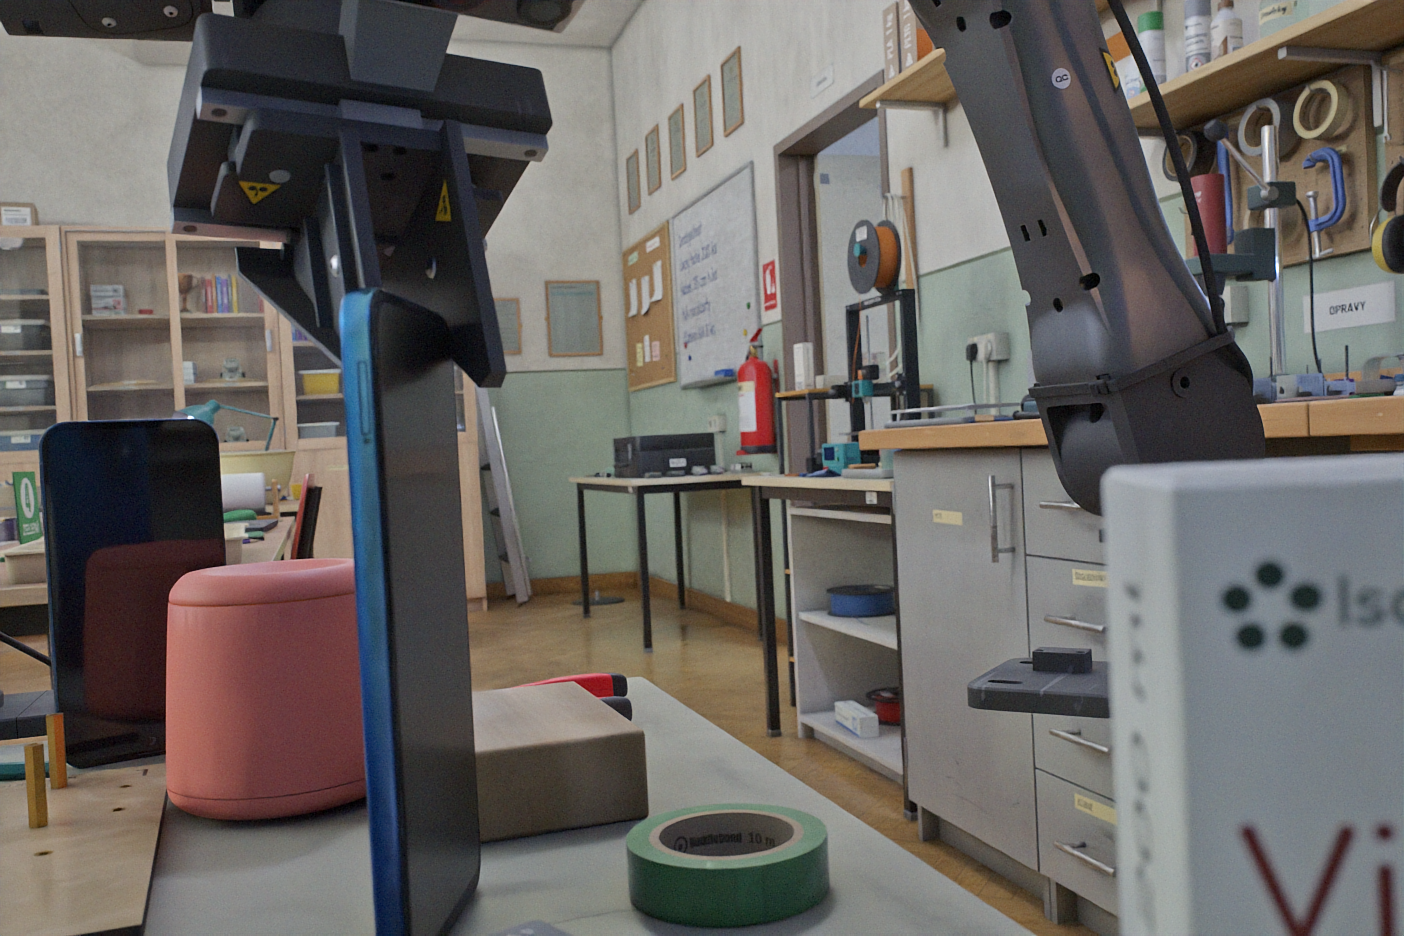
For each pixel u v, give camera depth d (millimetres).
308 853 384
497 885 347
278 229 378
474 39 7080
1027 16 460
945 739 2349
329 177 327
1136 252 476
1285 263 2340
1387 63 2096
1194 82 2256
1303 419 1362
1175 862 110
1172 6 2636
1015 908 2131
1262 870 107
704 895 308
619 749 398
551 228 7251
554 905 329
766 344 5111
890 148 3935
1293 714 106
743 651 4921
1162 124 458
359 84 334
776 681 3467
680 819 349
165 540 530
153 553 527
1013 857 2135
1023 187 488
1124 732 136
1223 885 108
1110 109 472
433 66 340
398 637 276
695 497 6206
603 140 7341
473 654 5186
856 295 4917
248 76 320
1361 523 105
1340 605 105
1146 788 124
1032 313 514
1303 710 106
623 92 7131
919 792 2467
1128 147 475
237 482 2803
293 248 377
